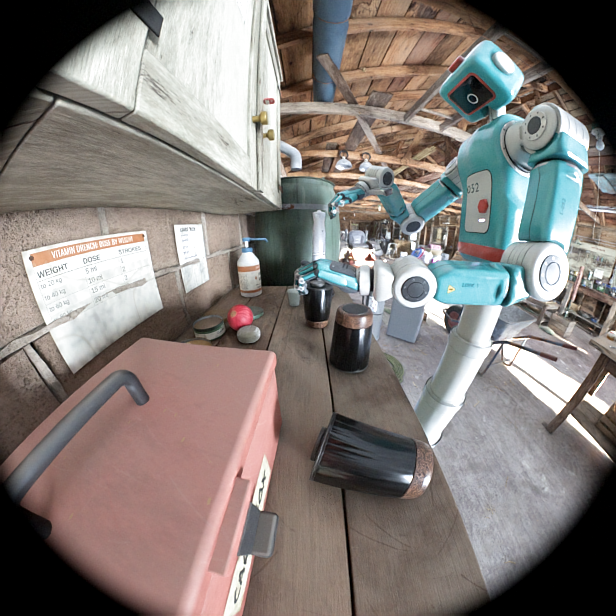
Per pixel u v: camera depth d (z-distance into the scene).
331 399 0.316
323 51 0.581
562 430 0.544
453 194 0.383
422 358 1.651
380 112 1.157
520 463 0.536
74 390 0.169
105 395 0.088
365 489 0.133
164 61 0.057
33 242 0.106
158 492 0.066
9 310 0.080
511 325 1.055
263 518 0.092
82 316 0.197
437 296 0.208
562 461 0.379
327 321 0.529
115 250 0.260
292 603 0.053
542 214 0.120
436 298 0.210
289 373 0.363
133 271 0.313
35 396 0.102
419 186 3.355
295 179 0.829
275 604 0.052
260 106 0.280
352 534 0.115
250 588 0.064
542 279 0.133
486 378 1.262
